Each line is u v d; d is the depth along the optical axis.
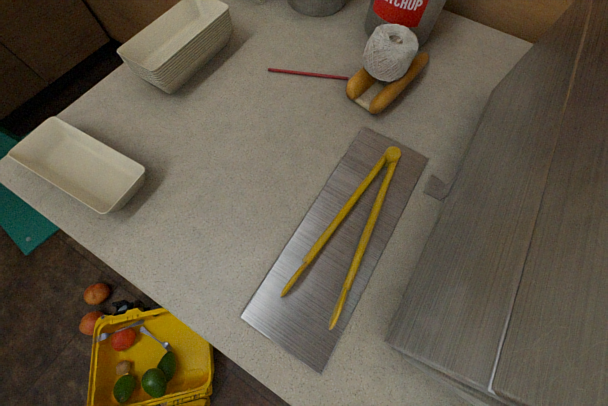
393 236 0.344
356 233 0.340
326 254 0.328
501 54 0.486
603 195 0.126
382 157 0.363
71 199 0.352
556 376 0.102
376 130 0.410
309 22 0.507
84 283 1.124
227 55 0.466
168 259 0.324
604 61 0.184
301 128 0.408
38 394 0.969
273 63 0.461
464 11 0.541
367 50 0.385
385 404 0.272
